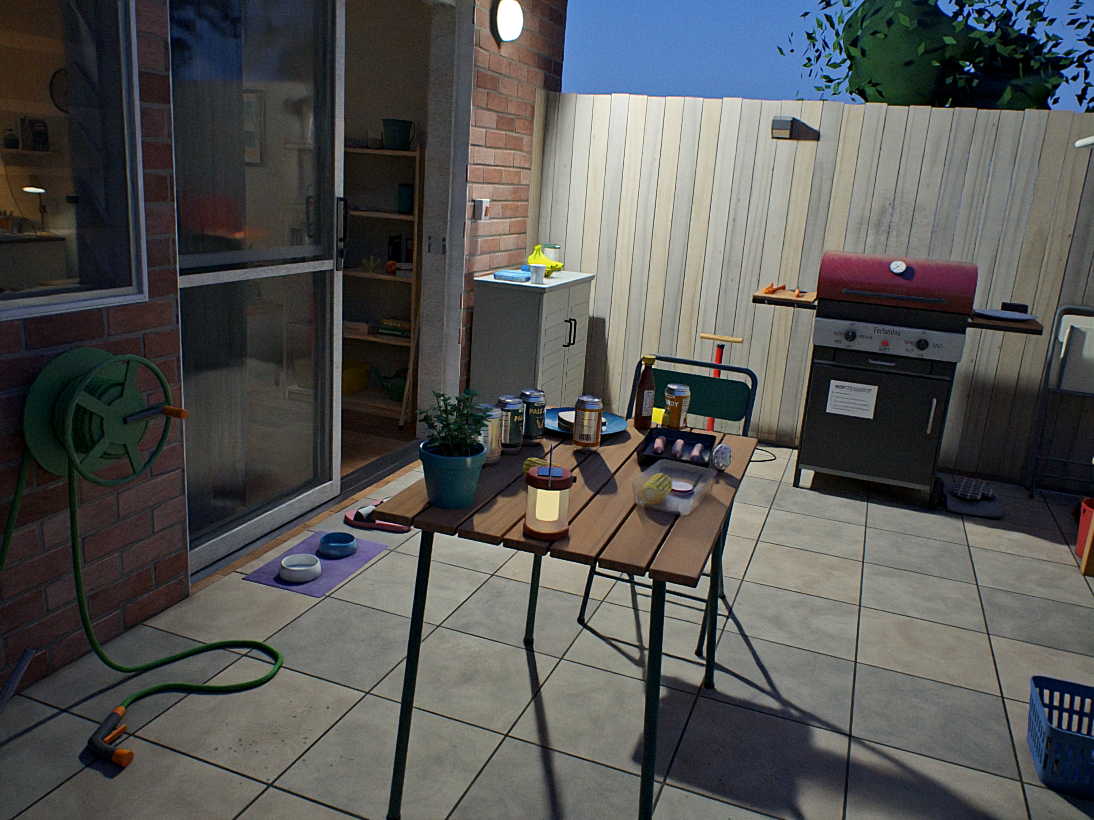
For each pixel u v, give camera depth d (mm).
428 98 4083
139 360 2162
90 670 2323
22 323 2062
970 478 4194
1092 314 4120
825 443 4025
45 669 2274
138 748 2034
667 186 4710
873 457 3961
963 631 2867
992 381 4336
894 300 3793
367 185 4891
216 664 2390
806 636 2763
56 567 2256
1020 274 4192
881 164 4309
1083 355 4107
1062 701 2289
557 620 2755
